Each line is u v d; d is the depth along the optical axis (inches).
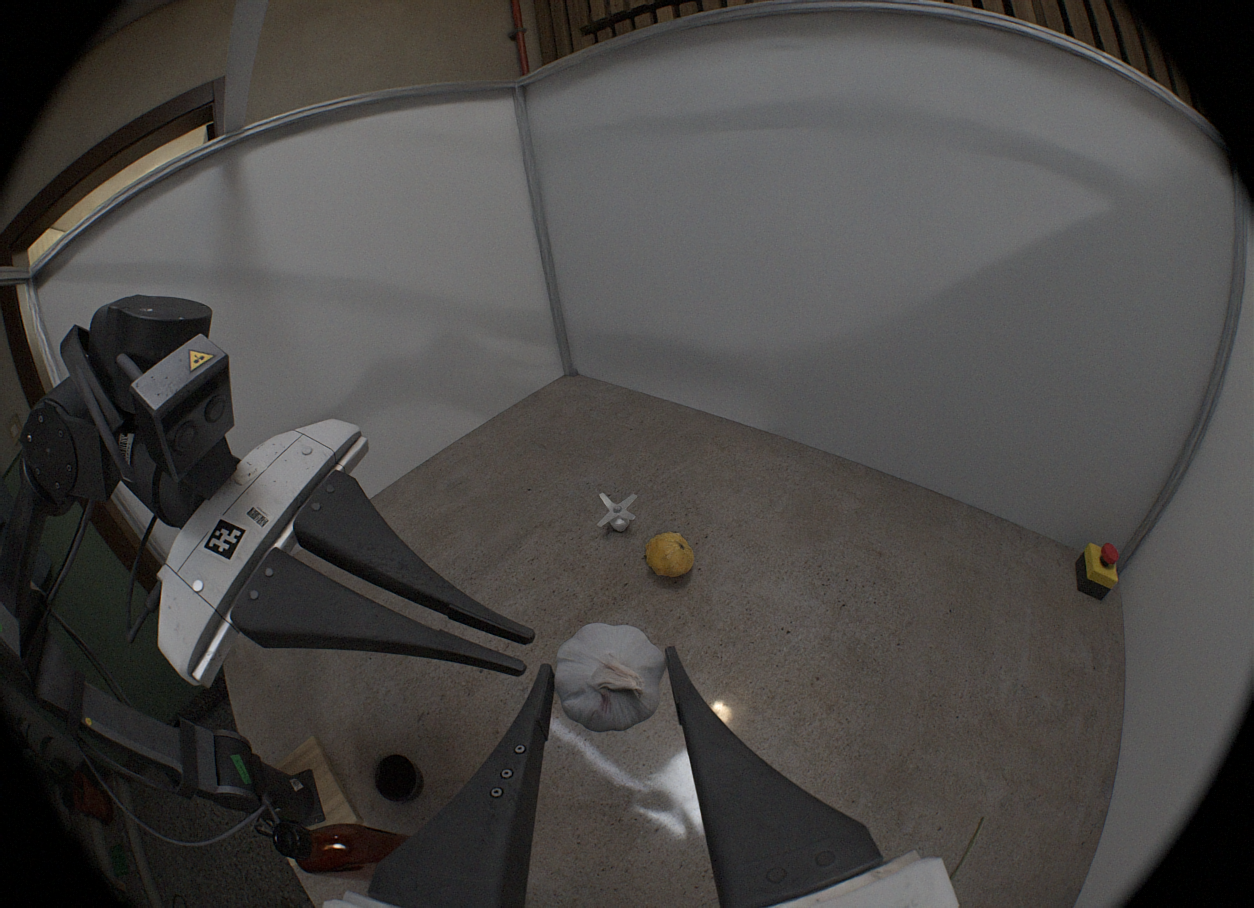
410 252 27.12
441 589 6.24
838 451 28.42
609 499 28.13
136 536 29.17
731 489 27.43
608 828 12.11
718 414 34.58
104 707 3.79
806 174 19.31
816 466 28.09
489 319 35.13
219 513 4.80
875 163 16.28
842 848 2.24
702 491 27.65
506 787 3.80
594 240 32.66
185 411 3.62
